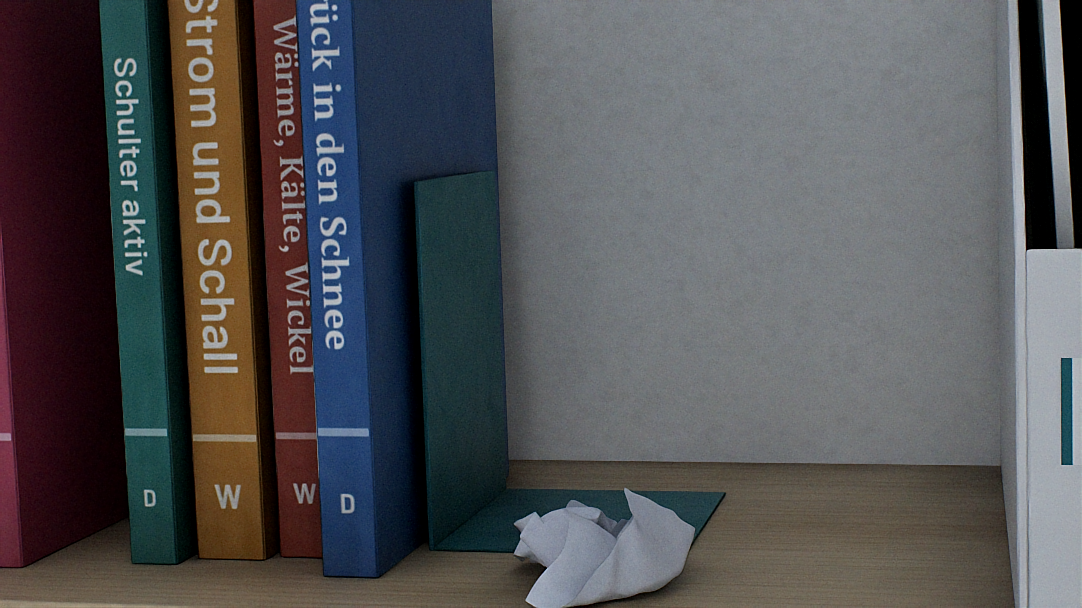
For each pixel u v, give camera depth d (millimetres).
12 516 642
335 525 614
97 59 701
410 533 646
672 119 785
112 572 634
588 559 569
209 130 629
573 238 801
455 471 675
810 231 776
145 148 626
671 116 785
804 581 590
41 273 658
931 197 763
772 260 782
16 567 645
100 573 633
